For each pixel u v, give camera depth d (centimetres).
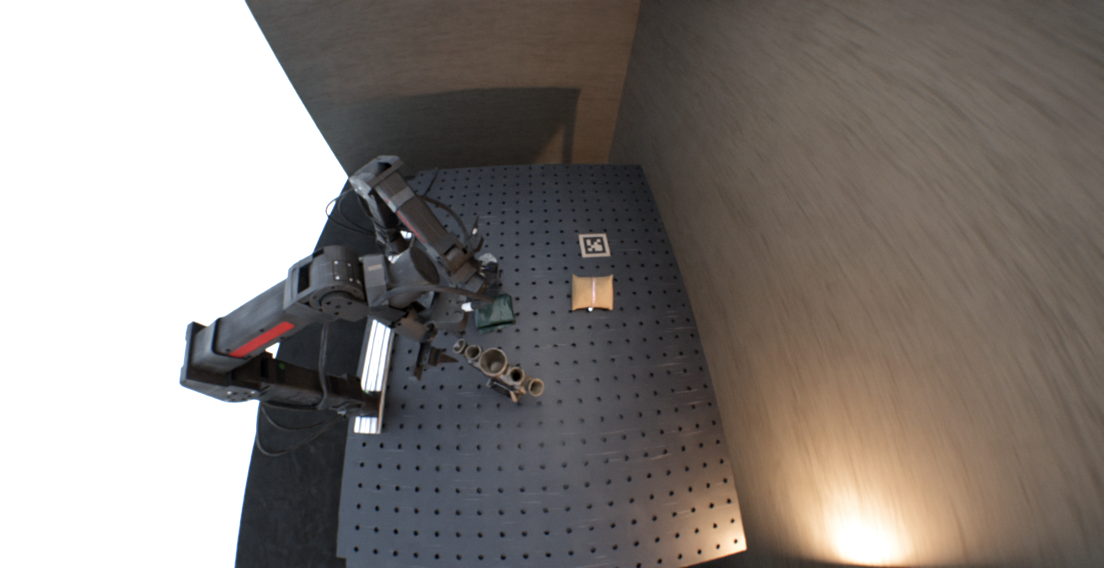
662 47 120.1
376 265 31.9
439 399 68.5
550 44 156.1
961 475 24.8
